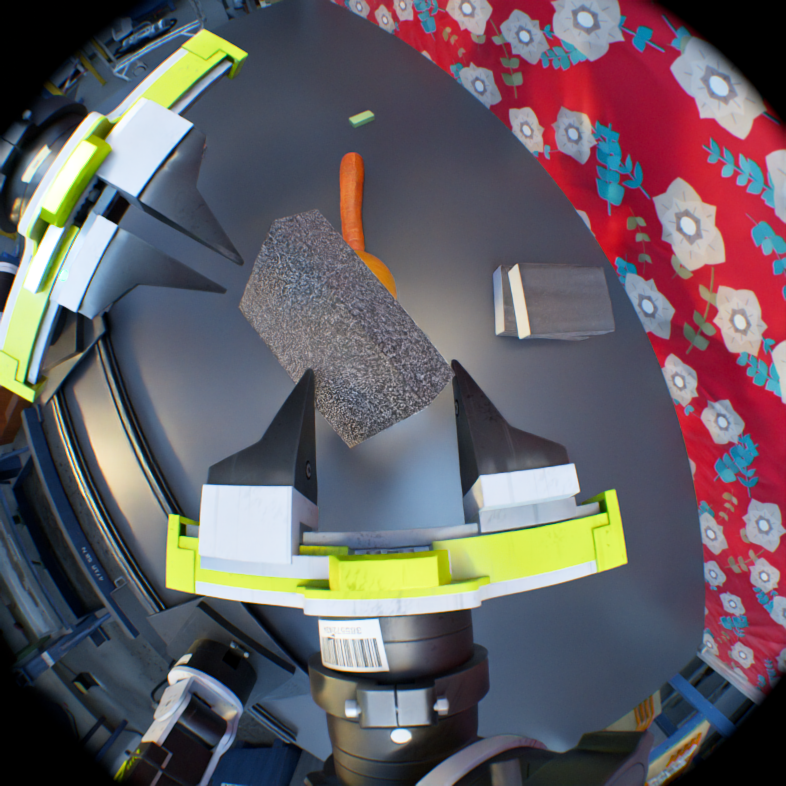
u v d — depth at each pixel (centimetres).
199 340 32.7
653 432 34.3
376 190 33.1
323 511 33.2
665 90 11.6
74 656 104.2
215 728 16.8
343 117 32.9
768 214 10.3
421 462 33.5
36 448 93.4
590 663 34.5
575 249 33.8
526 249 33.6
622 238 29.6
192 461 32.8
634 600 34.6
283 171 32.7
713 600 32.5
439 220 33.3
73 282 8.0
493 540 11.3
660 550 34.6
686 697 36.5
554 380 33.8
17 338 7.2
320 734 33.4
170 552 10.7
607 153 23.3
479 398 13.9
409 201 33.2
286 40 32.3
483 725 34.1
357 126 32.8
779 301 13.2
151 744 10.0
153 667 107.0
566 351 33.8
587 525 11.3
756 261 14.0
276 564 10.1
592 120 21.6
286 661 30.6
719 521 30.0
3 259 51.3
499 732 34.3
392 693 6.5
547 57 18.9
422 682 7.1
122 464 32.4
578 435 33.9
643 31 7.8
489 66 26.3
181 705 16.5
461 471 14.8
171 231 32.4
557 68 19.3
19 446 103.5
